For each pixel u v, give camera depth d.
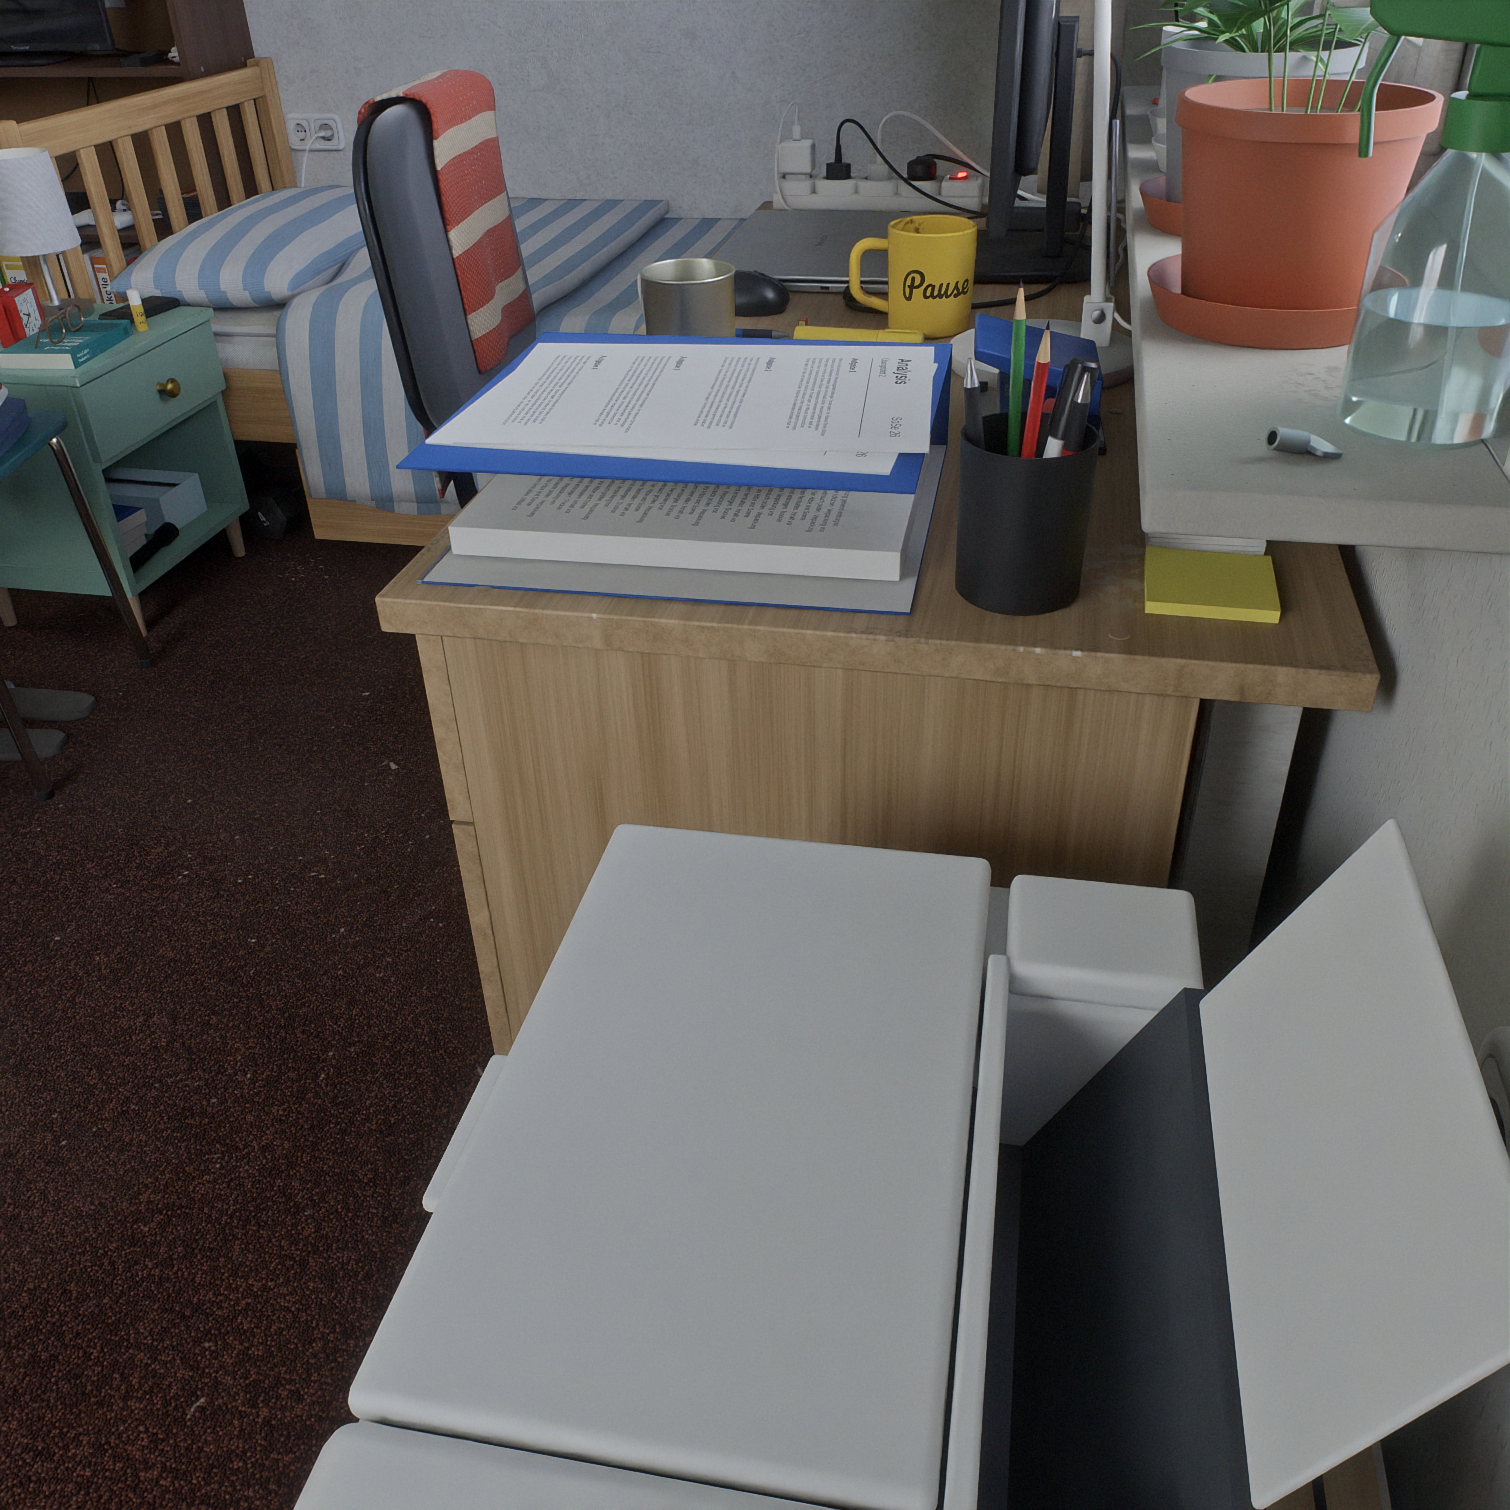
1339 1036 0.480
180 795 1.997
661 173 3.104
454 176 1.472
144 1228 1.356
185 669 2.316
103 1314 1.275
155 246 2.637
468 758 0.935
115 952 1.707
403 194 1.373
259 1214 1.366
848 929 0.641
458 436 0.859
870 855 0.688
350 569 2.632
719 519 0.886
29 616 2.502
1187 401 0.710
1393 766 0.760
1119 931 0.634
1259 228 0.753
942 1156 0.527
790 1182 0.519
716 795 0.906
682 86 2.993
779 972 0.617
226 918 1.757
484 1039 1.561
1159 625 0.799
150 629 2.444
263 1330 1.256
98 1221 1.364
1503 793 0.584
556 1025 0.593
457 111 1.477
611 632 0.836
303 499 2.829
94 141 2.600
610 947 0.635
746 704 0.862
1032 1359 0.566
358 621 2.447
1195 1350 0.467
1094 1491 0.481
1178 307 0.797
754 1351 0.460
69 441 2.200
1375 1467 0.573
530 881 0.986
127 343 2.272
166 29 3.145
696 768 0.898
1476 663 0.635
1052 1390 0.540
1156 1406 0.472
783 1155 0.530
